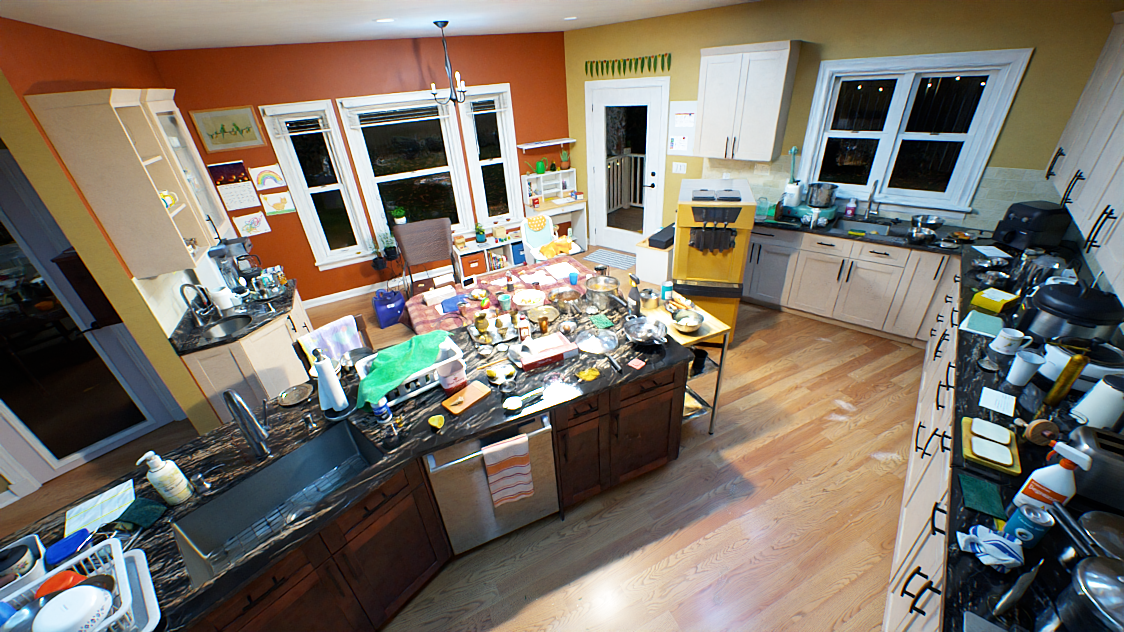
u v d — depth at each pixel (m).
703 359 2.578
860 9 3.277
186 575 1.349
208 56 3.754
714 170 4.538
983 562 1.195
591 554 2.216
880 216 3.742
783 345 3.685
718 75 3.848
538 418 1.961
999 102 2.994
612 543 2.259
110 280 2.298
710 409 2.803
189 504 1.590
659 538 2.264
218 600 1.277
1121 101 2.062
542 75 5.129
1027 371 1.771
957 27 2.985
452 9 2.869
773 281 4.025
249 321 2.987
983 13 2.880
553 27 4.542
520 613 1.995
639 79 4.647
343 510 1.538
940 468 1.739
